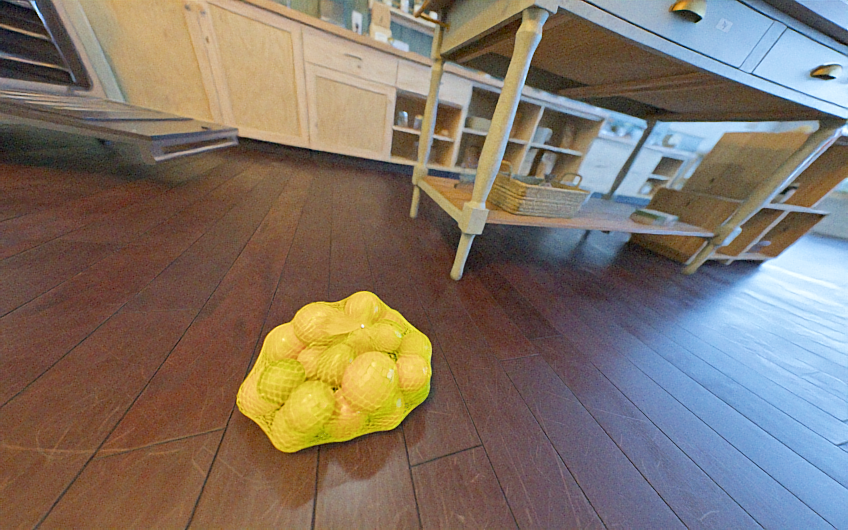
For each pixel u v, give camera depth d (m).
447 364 0.525
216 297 0.573
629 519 0.362
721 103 1.032
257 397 0.324
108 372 0.404
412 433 0.397
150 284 0.574
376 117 2.072
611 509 0.366
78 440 0.333
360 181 1.815
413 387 0.363
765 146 1.350
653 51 0.627
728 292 1.195
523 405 0.476
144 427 0.351
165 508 0.293
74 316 0.478
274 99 1.833
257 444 0.351
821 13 0.671
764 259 1.744
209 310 0.537
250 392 0.348
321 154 2.154
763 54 0.716
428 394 0.458
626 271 1.203
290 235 0.895
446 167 2.566
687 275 1.306
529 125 2.616
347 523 0.302
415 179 1.196
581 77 0.977
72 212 0.769
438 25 0.932
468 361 0.543
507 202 0.863
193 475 0.317
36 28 1.171
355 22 2.088
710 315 0.956
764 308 1.103
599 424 0.475
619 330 0.757
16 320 0.457
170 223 0.815
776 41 0.707
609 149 2.952
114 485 0.304
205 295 0.573
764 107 1.016
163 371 0.416
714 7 0.607
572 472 0.395
